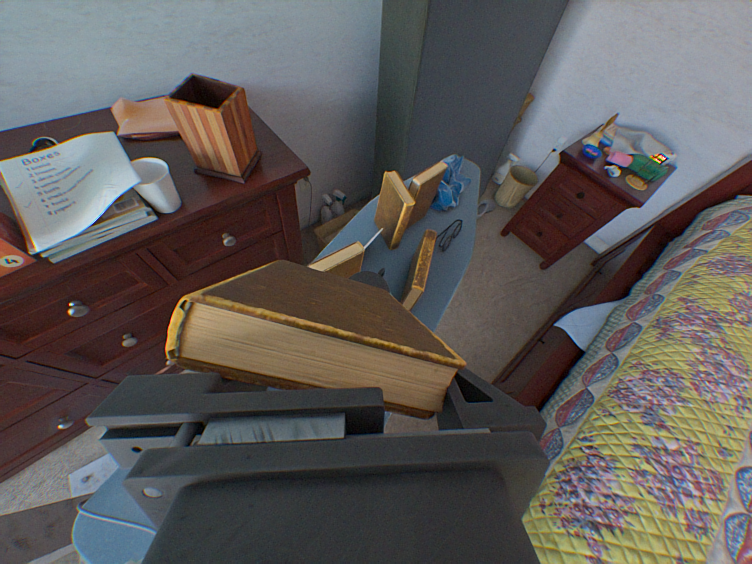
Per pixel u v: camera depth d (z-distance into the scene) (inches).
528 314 64.76
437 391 4.65
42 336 24.89
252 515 2.36
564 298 68.51
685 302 33.08
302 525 2.29
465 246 32.16
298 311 4.43
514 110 60.17
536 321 64.10
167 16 27.84
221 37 31.78
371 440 2.80
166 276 28.97
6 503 37.98
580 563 18.88
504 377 49.73
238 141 24.33
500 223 78.69
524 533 2.28
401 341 4.58
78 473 40.16
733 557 19.41
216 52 32.48
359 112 53.32
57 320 25.03
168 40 29.15
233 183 26.30
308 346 4.22
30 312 22.68
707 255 38.35
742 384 26.23
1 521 20.59
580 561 18.94
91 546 16.42
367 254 29.71
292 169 28.32
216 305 3.83
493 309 64.15
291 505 2.42
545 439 29.42
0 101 24.98
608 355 34.11
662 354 28.93
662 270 42.53
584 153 53.55
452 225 33.06
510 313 64.23
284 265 9.11
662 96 54.87
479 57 42.14
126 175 20.38
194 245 28.87
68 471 40.48
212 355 4.04
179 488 2.61
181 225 24.03
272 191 29.36
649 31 52.03
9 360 24.41
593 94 62.44
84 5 24.14
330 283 8.37
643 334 32.52
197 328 3.96
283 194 31.03
